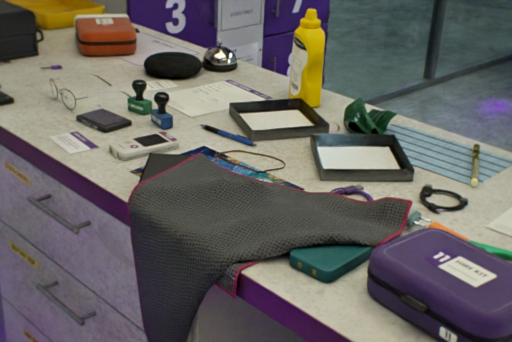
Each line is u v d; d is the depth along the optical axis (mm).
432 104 4420
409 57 5307
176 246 1057
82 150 1313
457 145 1396
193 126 1440
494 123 4165
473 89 4697
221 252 1004
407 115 4237
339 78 4817
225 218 1088
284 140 1393
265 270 984
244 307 1194
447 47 5577
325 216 1080
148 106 1480
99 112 1453
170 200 1130
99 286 1294
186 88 1643
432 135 1438
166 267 1083
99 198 1204
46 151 1307
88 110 1497
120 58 1826
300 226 1041
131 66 1772
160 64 1680
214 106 1545
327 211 1125
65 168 1262
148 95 1592
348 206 1138
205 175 1201
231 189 1134
